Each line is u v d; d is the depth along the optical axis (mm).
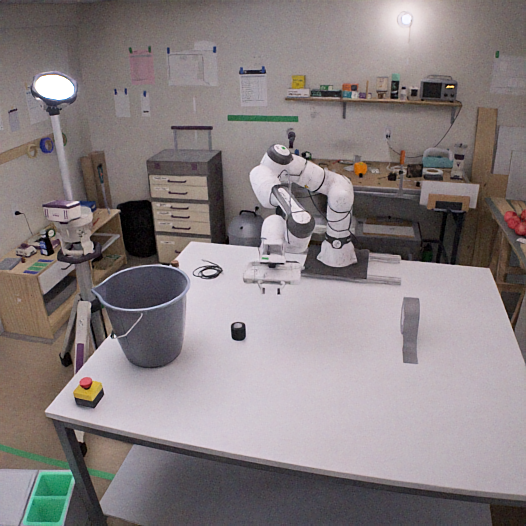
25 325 3117
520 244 2562
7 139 3083
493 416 1360
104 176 4129
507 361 1586
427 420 1361
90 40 3713
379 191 3097
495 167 3448
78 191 4015
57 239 3259
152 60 3690
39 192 3494
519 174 3397
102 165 4080
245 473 1885
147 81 3778
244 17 3402
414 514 1686
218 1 3385
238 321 1850
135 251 4165
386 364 1598
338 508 1727
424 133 3509
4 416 2456
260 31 3426
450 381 1509
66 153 3785
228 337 1757
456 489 1146
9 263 3026
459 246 3848
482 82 3252
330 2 3233
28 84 3219
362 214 3909
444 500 1732
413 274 2162
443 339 1714
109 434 1390
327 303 1956
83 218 2092
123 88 3847
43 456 2219
